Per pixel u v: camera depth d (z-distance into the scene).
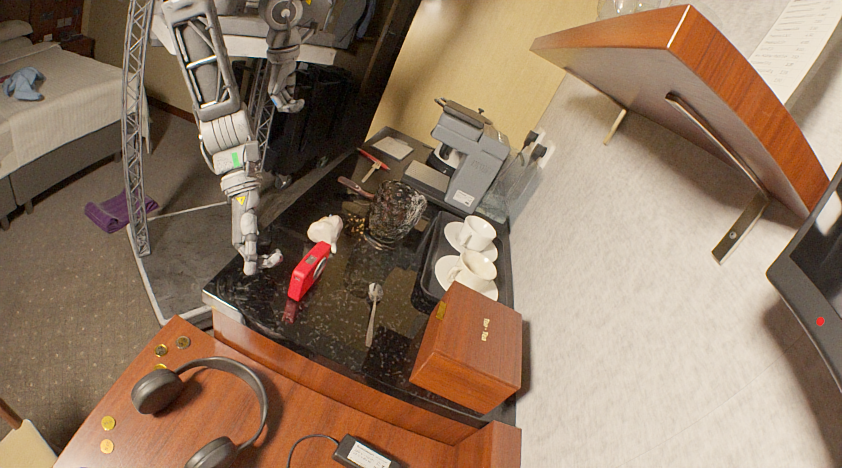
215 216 1.505
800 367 0.124
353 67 4.077
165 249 1.236
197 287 1.181
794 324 0.142
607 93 0.517
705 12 0.334
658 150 0.415
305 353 0.465
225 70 0.374
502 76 1.127
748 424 0.149
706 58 0.112
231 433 0.409
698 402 0.209
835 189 0.074
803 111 0.158
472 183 0.862
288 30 0.489
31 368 0.726
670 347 0.274
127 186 0.997
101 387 0.861
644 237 0.389
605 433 0.302
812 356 0.116
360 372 0.459
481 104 1.205
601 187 0.558
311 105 2.007
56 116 1.024
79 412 0.751
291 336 0.458
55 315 0.922
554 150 0.894
